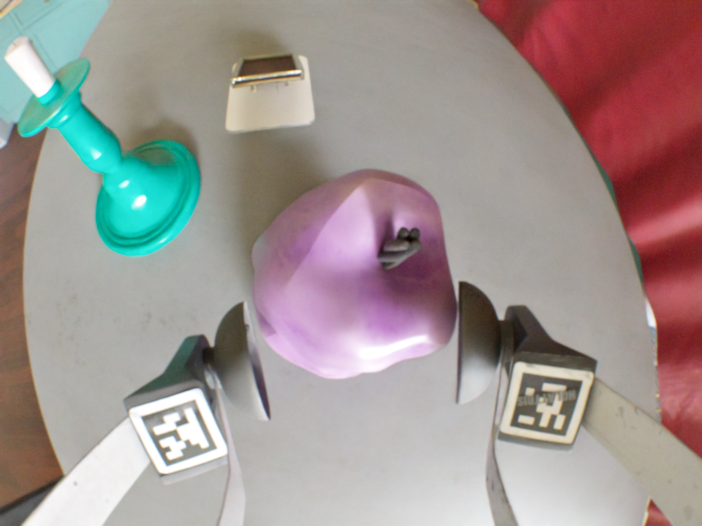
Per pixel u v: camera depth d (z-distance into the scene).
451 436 0.170
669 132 0.170
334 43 0.247
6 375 0.517
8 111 0.639
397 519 0.147
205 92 0.205
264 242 0.081
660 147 0.192
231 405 0.152
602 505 0.167
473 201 0.221
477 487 0.161
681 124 0.148
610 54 0.198
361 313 0.069
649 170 0.219
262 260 0.078
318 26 0.253
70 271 0.146
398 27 0.279
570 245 0.235
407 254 0.064
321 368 0.088
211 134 0.195
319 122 0.214
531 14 0.269
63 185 0.158
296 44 0.238
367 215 0.073
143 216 0.155
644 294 1.308
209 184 0.185
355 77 0.236
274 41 0.235
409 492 0.154
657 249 0.235
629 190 0.257
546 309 0.210
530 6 0.265
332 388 0.167
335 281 0.071
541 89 0.309
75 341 0.135
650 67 0.150
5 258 0.644
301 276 0.071
